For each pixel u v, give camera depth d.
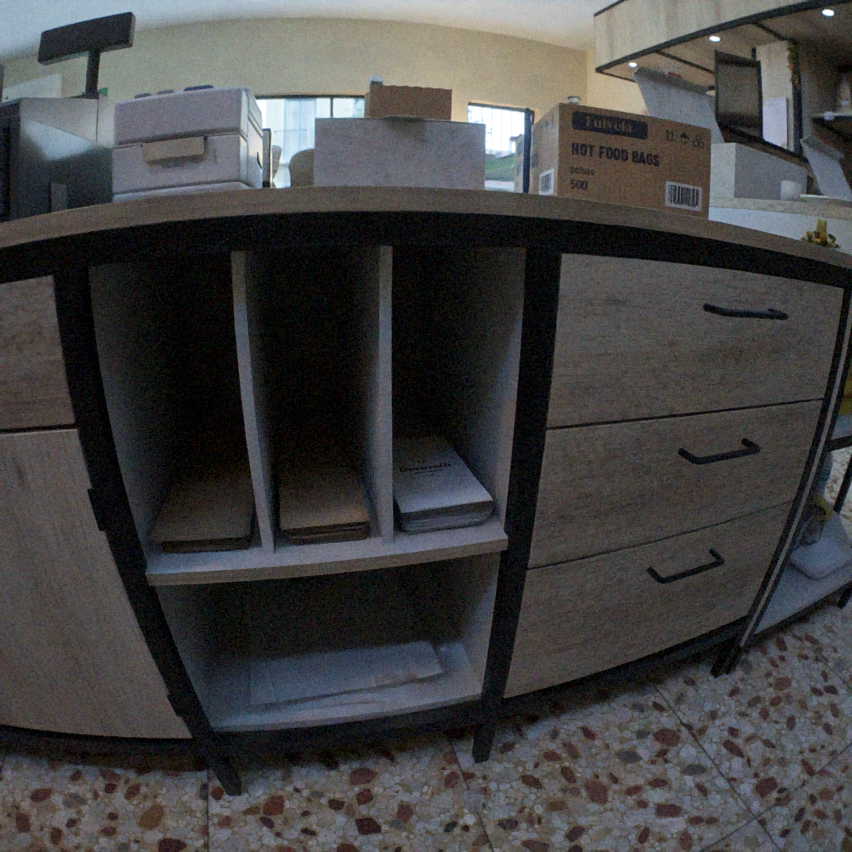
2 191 0.318
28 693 0.493
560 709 0.872
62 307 0.367
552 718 0.852
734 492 0.661
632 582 0.665
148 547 0.521
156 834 0.549
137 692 0.531
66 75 3.649
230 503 0.591
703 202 0.527
